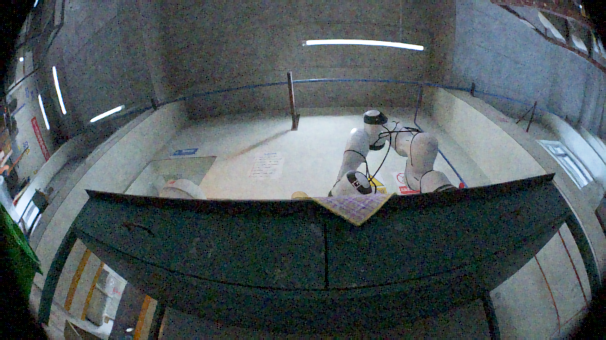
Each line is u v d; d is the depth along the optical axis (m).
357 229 0.336
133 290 0.929
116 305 1.387
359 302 0.258
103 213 0.362
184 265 0.278
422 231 0.313
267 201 0.365
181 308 0.568
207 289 0.255
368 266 0.276
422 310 0.405
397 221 0.340
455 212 0.333
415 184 0.666
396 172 1.526
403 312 0.374
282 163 1.724
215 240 0.327
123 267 0.320
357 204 0.319
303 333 0.616
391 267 0.268
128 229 0.320
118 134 1.596
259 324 0.485
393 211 0.364
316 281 0.264
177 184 0.528
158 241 0.314
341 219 0.361
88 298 0.619
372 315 0.352
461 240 0.279
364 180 0.686
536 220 0.247
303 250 0.310
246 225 0.356
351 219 0.284
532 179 0.327
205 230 0.345
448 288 0.272
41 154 1.828
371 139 0.945
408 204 0.364
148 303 0.682
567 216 0.202
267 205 0.369
